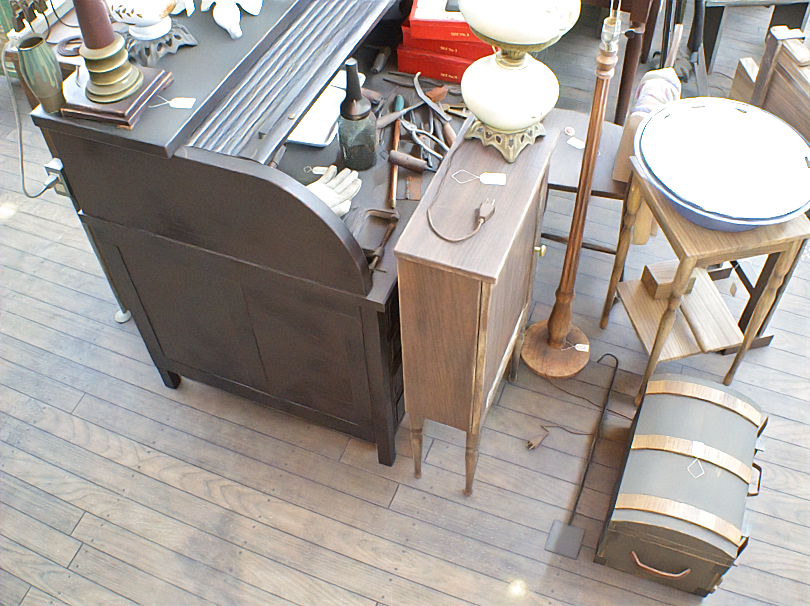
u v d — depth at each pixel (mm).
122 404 2457
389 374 1988
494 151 1707
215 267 1861
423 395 1894
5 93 3557
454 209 1600
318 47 1825
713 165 2019
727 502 1851
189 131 1625
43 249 2897
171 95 1667
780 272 2000
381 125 1994
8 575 2105
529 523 2166
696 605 1994
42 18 1928
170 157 1606
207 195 1652
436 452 2317
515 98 1564
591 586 2045
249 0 1836
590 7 3797
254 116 1667
